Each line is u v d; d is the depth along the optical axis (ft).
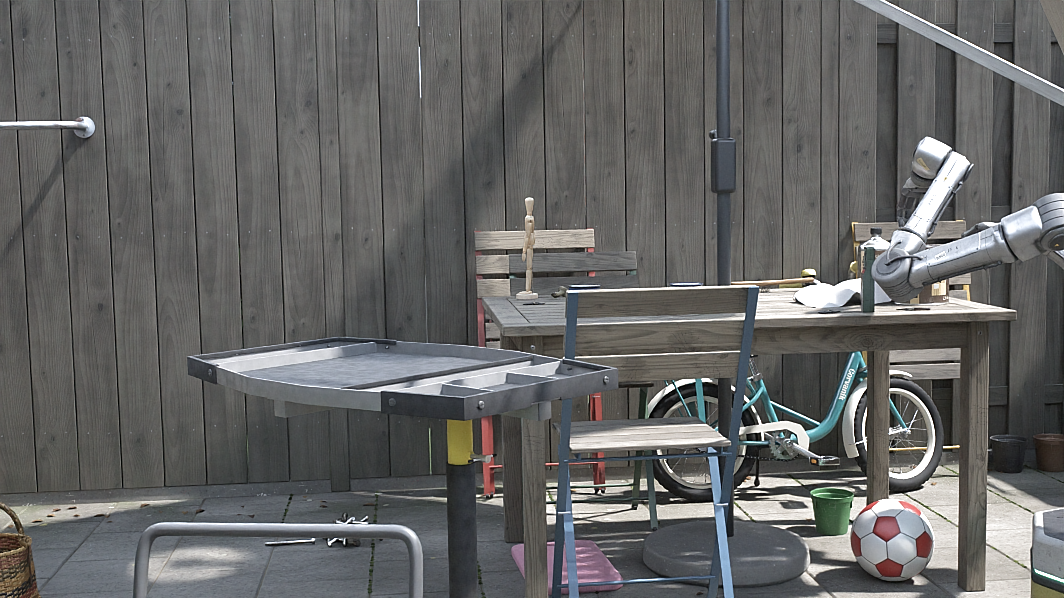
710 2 14.488
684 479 14.824
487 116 14.325
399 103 14.204
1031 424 15.383
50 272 13.952
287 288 14.252
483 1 14.205
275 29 13.983
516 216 14.464
